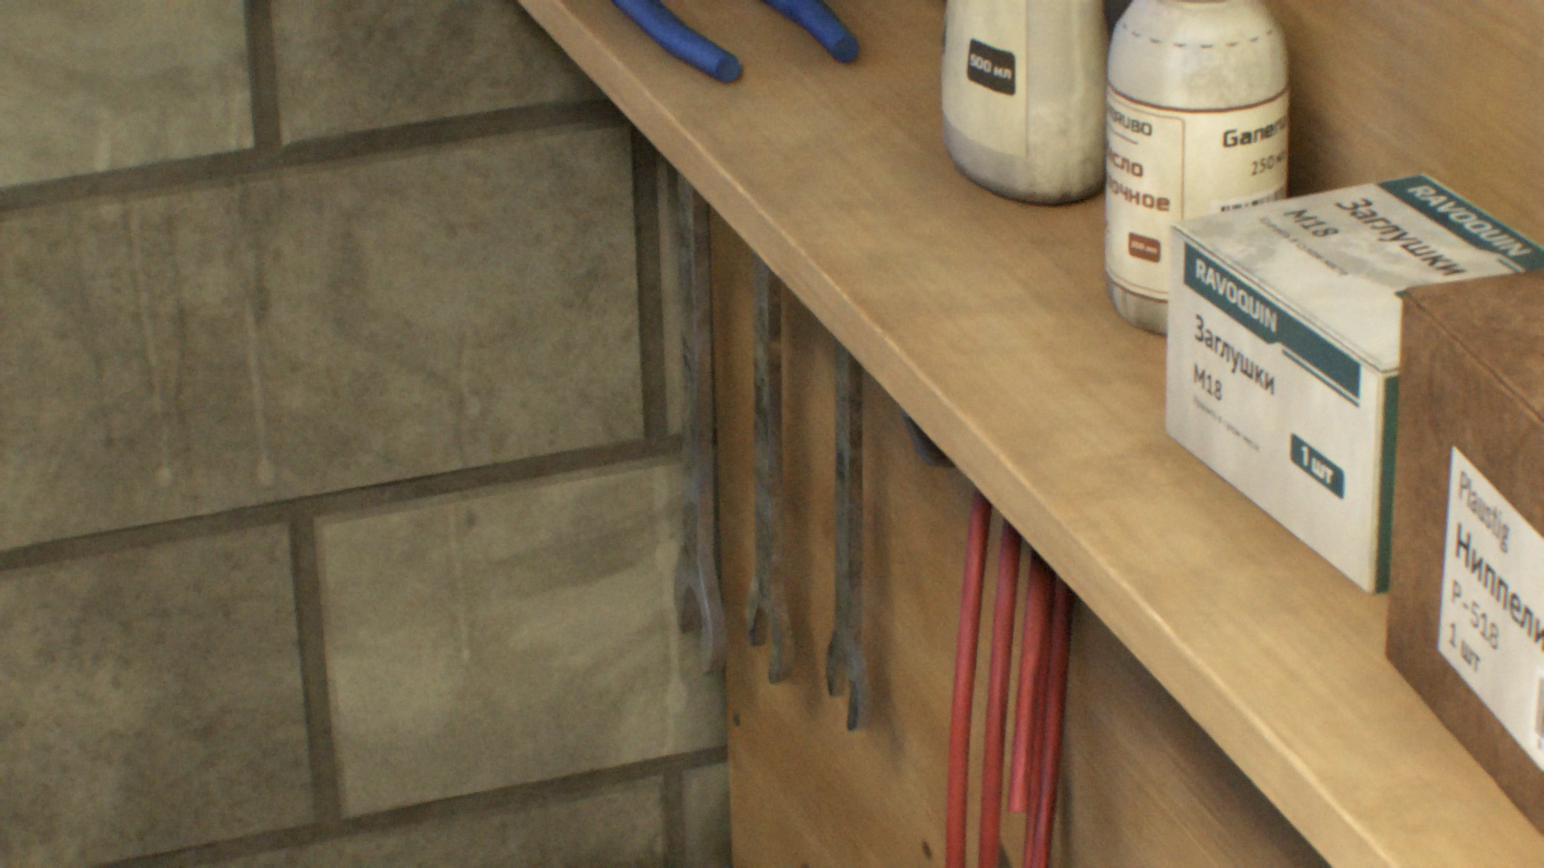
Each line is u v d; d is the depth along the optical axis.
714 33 1.520
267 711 2.094
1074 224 1.331
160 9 1.911
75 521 2.009
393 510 2.070
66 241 1.945
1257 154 1.213
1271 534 1.114
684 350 1.967
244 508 2.041
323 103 1.962
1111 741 1.613
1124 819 1.613
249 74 1.942
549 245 2.037
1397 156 1.273
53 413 1.980
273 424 2.025
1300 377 1.089
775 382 1.848
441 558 2.091
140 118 1.931
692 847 2.223
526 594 2.117
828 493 1.922
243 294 1.990
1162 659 1.070
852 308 1.274
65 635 2.035
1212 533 1.115
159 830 2.101
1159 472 1.153
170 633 2.055
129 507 2.016
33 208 1.935
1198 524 1.121
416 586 2.092
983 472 1.181
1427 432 0.993
